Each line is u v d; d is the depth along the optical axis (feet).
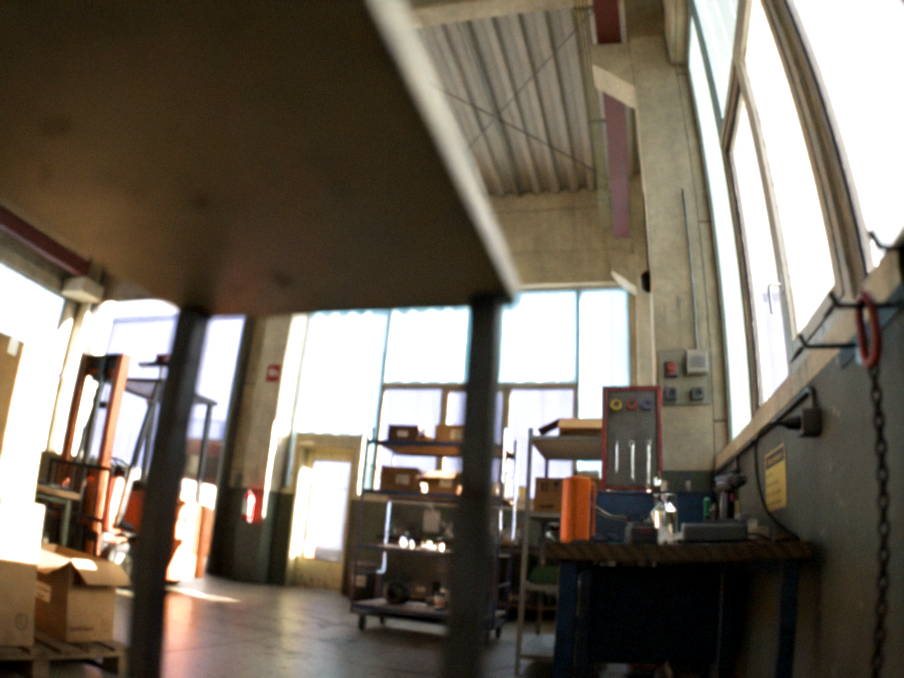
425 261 1.938
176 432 2.334
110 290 35.032
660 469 10.707
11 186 1.567
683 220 12.789
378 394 28.750
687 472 11.040
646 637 7.498
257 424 28.297
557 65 21.461
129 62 1.100
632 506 9.880
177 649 10.408
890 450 3.250
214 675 9.086
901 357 3.126
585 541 5.255
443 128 1.344
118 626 11.144
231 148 1.405
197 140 1.374
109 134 1.342
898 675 2.573
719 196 11.585
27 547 6.643
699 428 11.254
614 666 12.978
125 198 1.646
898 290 3.113
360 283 2.141
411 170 1.462
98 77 1.137
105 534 16.427
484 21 19.518
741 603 7.642
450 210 1.629
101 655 7.423
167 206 1.687
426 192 1.552
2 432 6.571
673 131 13.605
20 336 30.762
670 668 6.108
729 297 11.097
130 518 18.506
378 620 18.970
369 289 2.187
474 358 2.069
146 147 1.400
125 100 1.220
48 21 0.951
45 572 7.089
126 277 2.229
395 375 28.848
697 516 9.516
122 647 7.889
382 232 1.774
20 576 6.427
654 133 13.722
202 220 1.762
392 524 23.753
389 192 1.564
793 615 4.287
